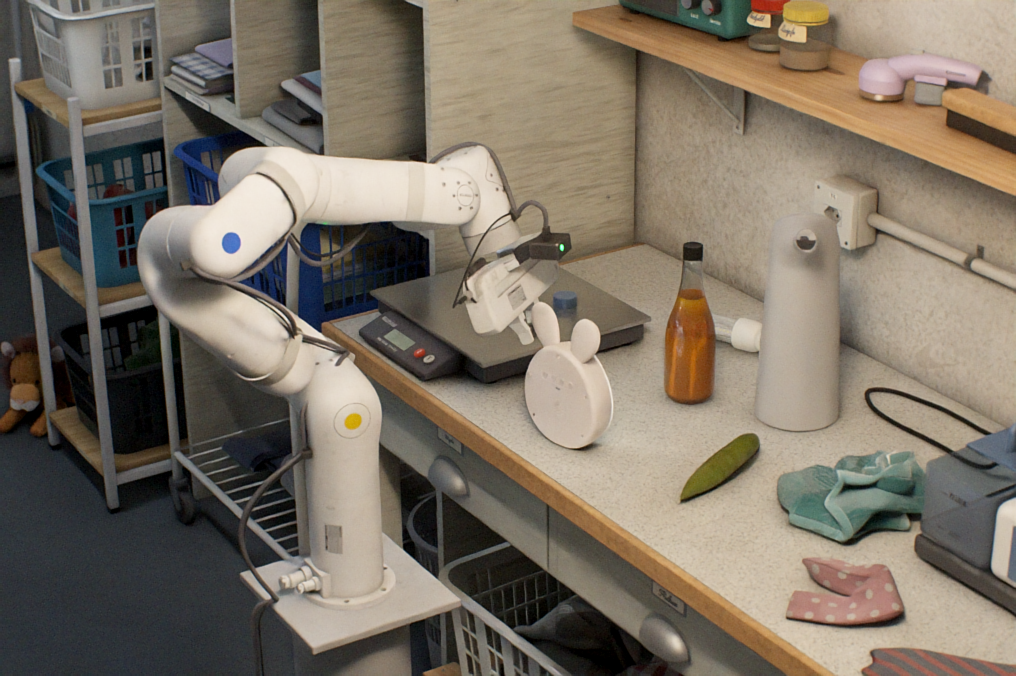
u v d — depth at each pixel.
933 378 2.815
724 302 3.118
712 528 2.453
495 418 2.747
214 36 4.031
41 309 4.473
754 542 2.419
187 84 3.914
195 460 4.345
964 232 2.690
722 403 2.782
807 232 2.990
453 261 3.189
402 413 2.958
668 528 2.455
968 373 2.747
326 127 3.408
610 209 3.332
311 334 2.547
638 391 2.822
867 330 2.922
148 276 2.359
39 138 5.971
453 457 2.849
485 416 2.753
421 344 2.907
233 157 2.385
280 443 4.203
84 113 4.031
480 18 3.063
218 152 4.126
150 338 4.508
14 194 6.285
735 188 3.120
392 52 3.424
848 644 2.200
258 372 2.397
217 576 4.074
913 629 2.225
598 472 2.596
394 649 2.584
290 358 2.398
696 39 2.864
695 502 2.516
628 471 2.597
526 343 2.647
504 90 3.133
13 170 6.261
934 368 2.808
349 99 3.408
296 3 3.700
